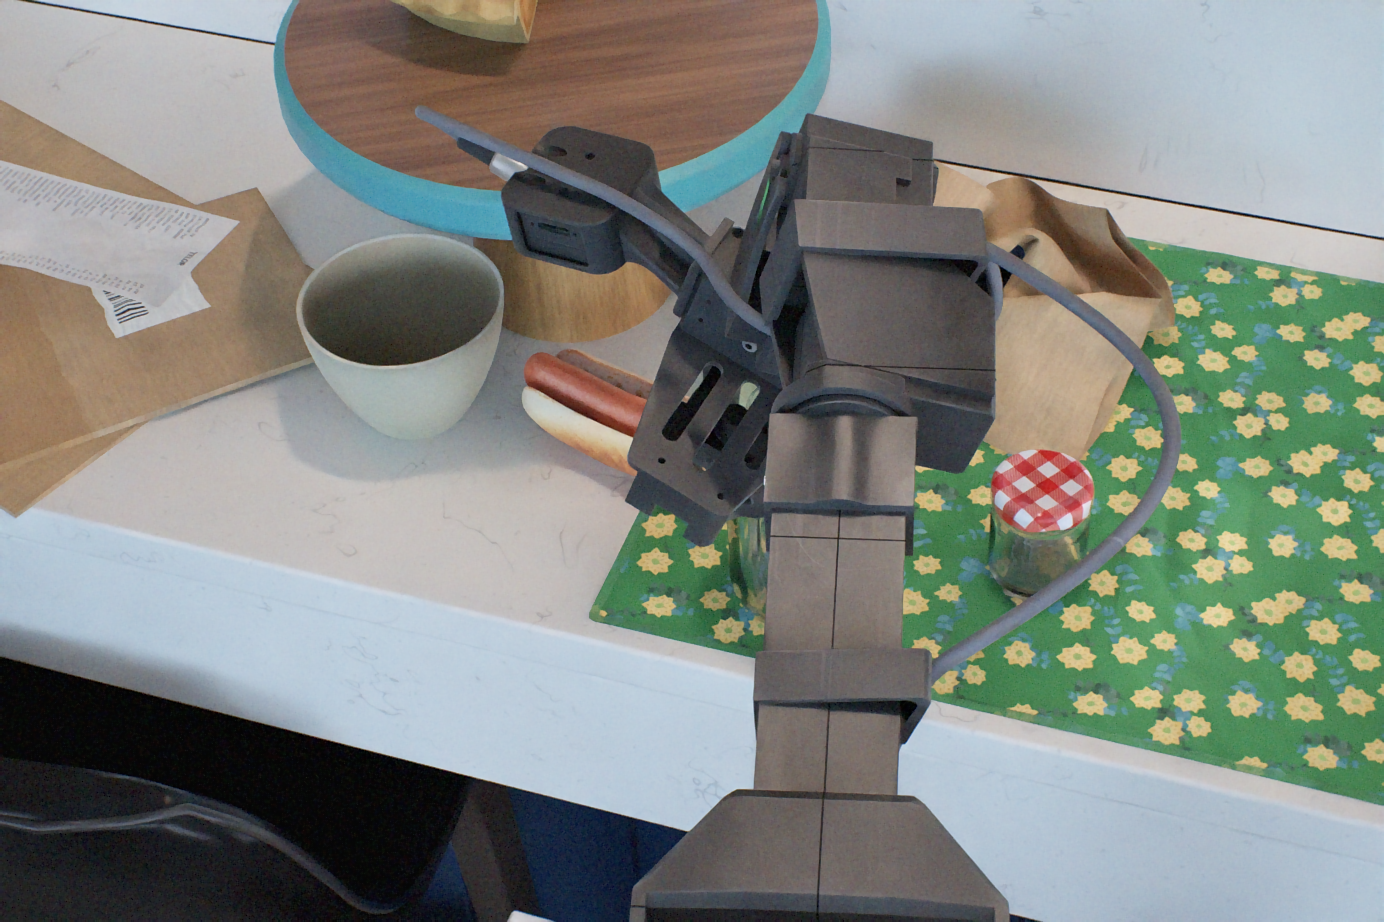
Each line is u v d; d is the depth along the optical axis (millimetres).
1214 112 1307
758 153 1157
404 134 1161
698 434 907
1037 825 1132
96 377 1275
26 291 1325
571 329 1283
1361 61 1258
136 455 1243
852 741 709
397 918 1366
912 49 1344
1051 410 1217
